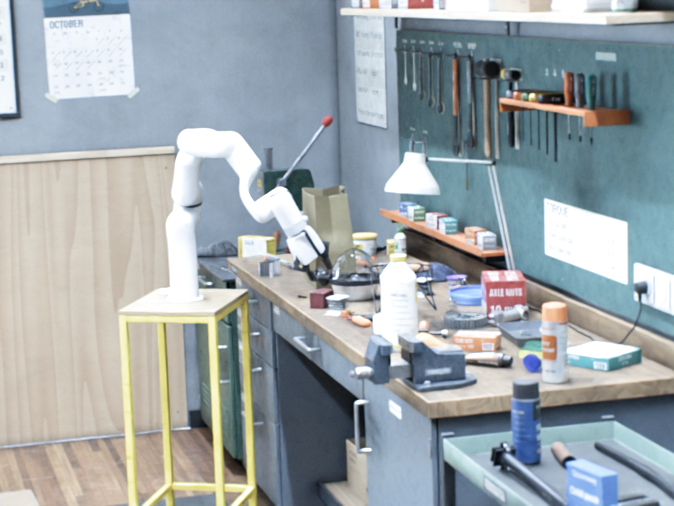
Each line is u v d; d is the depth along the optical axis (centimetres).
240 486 614.1
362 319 509.8
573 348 454.2
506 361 448.4
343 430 601.1
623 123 455.1
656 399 436.6
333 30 741.2
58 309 726.5
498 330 497.6
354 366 487.6
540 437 392.1
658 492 369.4
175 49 724.2
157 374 742.2
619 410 434.3
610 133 468.0
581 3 438.2
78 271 726.4
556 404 426.1
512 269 555.4
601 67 470.5
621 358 445.3
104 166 722.7
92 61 715.6
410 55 634.6
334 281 549.9
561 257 508.3
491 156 559.4
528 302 535.6
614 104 464.1
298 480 599.4
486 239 551.2
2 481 678.7
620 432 408.7
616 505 344.0
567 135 497.0
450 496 404.1
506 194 548.7
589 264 488.6
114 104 720.8
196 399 749.4
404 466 446.2
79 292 727.8
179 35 723.8
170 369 743.4
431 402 417.1
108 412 738.9
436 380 430.4
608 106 467.9
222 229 741.2
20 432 730.0
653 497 366.0
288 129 742.4
